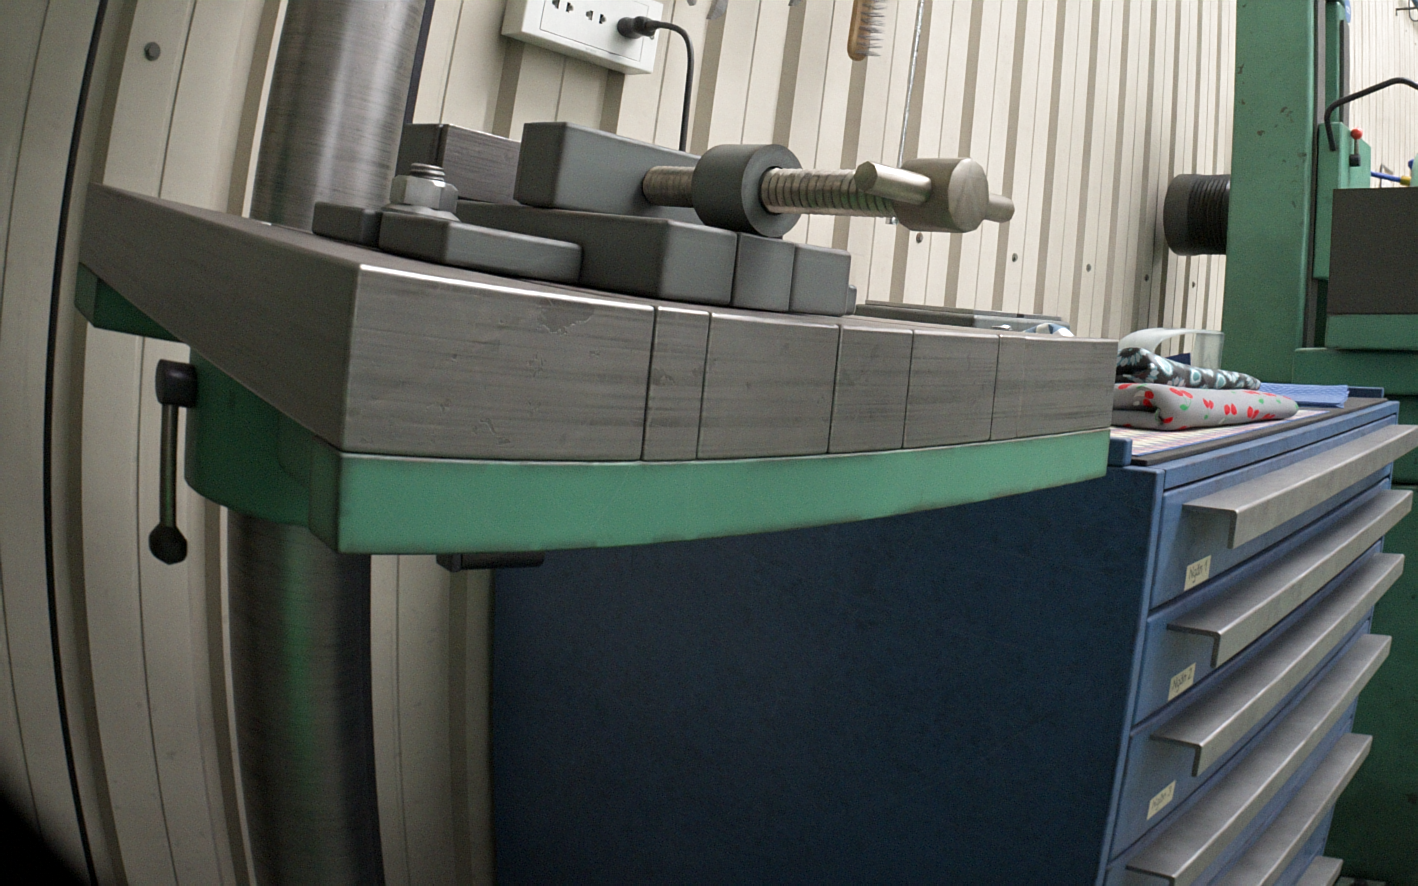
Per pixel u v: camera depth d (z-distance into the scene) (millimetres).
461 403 178
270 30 747
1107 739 494
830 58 1313
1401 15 4403
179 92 672
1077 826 483
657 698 678
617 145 336
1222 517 610
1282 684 623
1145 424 702
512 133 936
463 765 773
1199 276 2246
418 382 171
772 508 242
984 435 318
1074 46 1832
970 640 560
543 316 196
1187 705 565
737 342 239
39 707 458
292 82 483
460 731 783
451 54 889
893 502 280
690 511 221
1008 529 569
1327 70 2039
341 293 166
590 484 200
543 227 313
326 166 478
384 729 715
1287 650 679
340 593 441
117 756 499
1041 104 1726
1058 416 357
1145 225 2026
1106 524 537
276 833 373
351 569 454
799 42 1273
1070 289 1767
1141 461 549
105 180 612
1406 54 4451
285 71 486
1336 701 778
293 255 183
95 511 555
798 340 255
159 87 658
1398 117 4211
